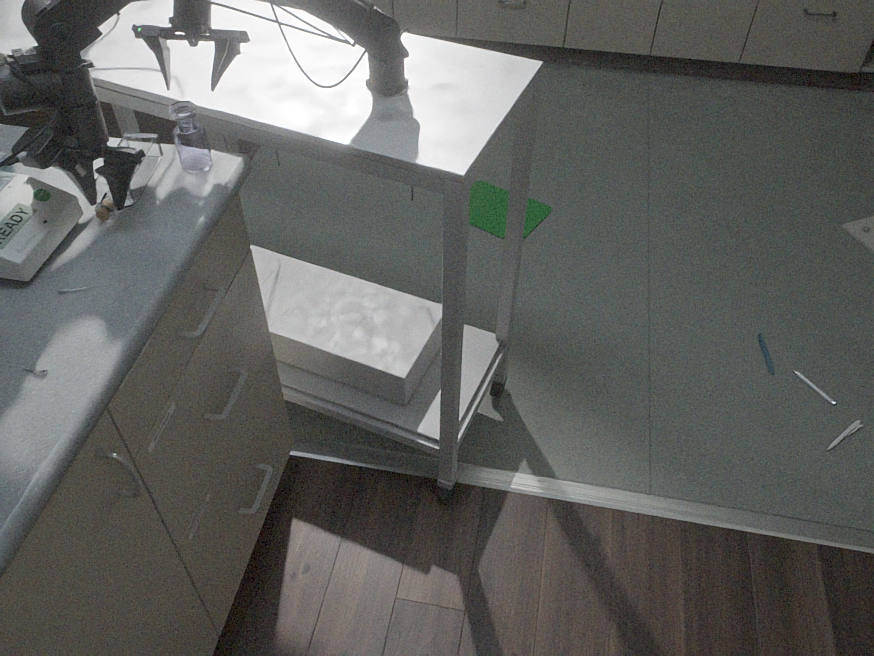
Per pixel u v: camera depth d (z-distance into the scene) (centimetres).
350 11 115.9
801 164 278.5
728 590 167.6
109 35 143.1
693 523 178.7
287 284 186.6
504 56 138.8
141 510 109.5
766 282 235.3
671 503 182.0
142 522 110.3
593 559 172.3
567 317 224.4
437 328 178.8
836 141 288.8
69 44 95.6
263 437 157.6
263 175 272.1
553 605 165.0
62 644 94.4
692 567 171.2
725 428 197.3
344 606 164.5
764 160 280.1
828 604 165.8
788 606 165.4
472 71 135.0
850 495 184.1
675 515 179.8
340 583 168.0
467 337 188.5
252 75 133.5
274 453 166.3
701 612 164.2
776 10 292.7
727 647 159.2
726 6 294.9
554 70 325.3
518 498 182.9
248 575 169.2
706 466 189.3
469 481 185.7
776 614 164.1
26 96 97.1
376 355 170.9
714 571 170.6
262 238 248.3
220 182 118.6
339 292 184.8
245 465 149.3
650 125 296.1
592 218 256.5
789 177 273.0
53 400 89.2
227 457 139.3
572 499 182.6
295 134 122.0
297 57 138.0
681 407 201.9
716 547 174.6
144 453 107.9
